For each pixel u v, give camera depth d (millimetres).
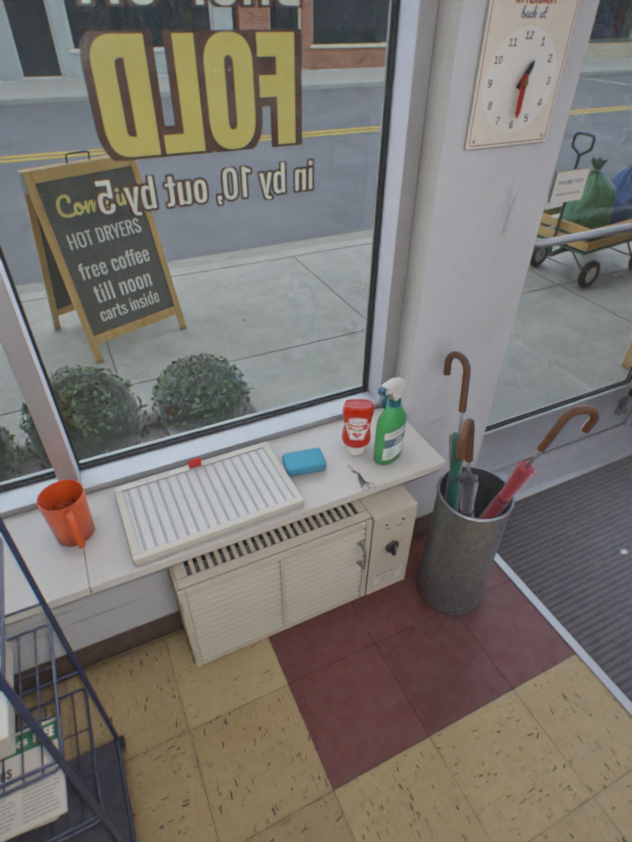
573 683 1622
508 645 1716
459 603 1756
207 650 1576
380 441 1410
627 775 1430
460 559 1619
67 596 1138
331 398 1664
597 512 2161
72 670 1624
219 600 1452
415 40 1089
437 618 1788
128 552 1224
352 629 1753
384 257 1411
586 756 1465
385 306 1473
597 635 1741
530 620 1786
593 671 1647
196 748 1470
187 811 1356
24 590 1143
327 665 1658
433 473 1883
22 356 1102
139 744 1477
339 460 1477
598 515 2149
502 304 1540
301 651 1692
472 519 1502
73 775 904
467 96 1125
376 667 1654
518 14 1066
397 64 1159
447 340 1525
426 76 1139
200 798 1379
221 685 1606
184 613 1416
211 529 1253
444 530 1597
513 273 1488
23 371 1121
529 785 1410
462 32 1044
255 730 1508
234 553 1461
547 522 2117
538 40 1117
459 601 1749
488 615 1799
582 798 1388
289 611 1651
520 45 1106
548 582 1898
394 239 1346
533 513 2153
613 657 1683
